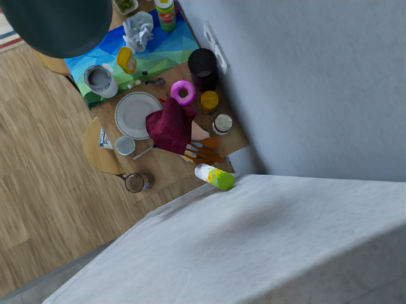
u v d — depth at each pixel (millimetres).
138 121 1158
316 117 536
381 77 343
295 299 224
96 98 1163
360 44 349
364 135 425
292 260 245
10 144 2082
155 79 1171
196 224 633
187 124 1120
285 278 226
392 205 256
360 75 373
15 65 2103
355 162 484
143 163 1158
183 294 289
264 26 560
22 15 412
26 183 2072
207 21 905
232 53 827
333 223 279
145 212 2066
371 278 225
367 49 343
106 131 1163
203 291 272
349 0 337
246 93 882
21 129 2086
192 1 971
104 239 2058
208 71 1165
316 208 346
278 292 225
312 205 365
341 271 225
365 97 384
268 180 745
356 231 240
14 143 2082
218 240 419
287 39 501
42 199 2068
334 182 420
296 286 225
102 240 2058
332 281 225
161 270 414
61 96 2095
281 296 225
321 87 472
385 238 226
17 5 400
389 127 370
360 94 390
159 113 1123
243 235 382
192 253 420
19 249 2055
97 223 2062
